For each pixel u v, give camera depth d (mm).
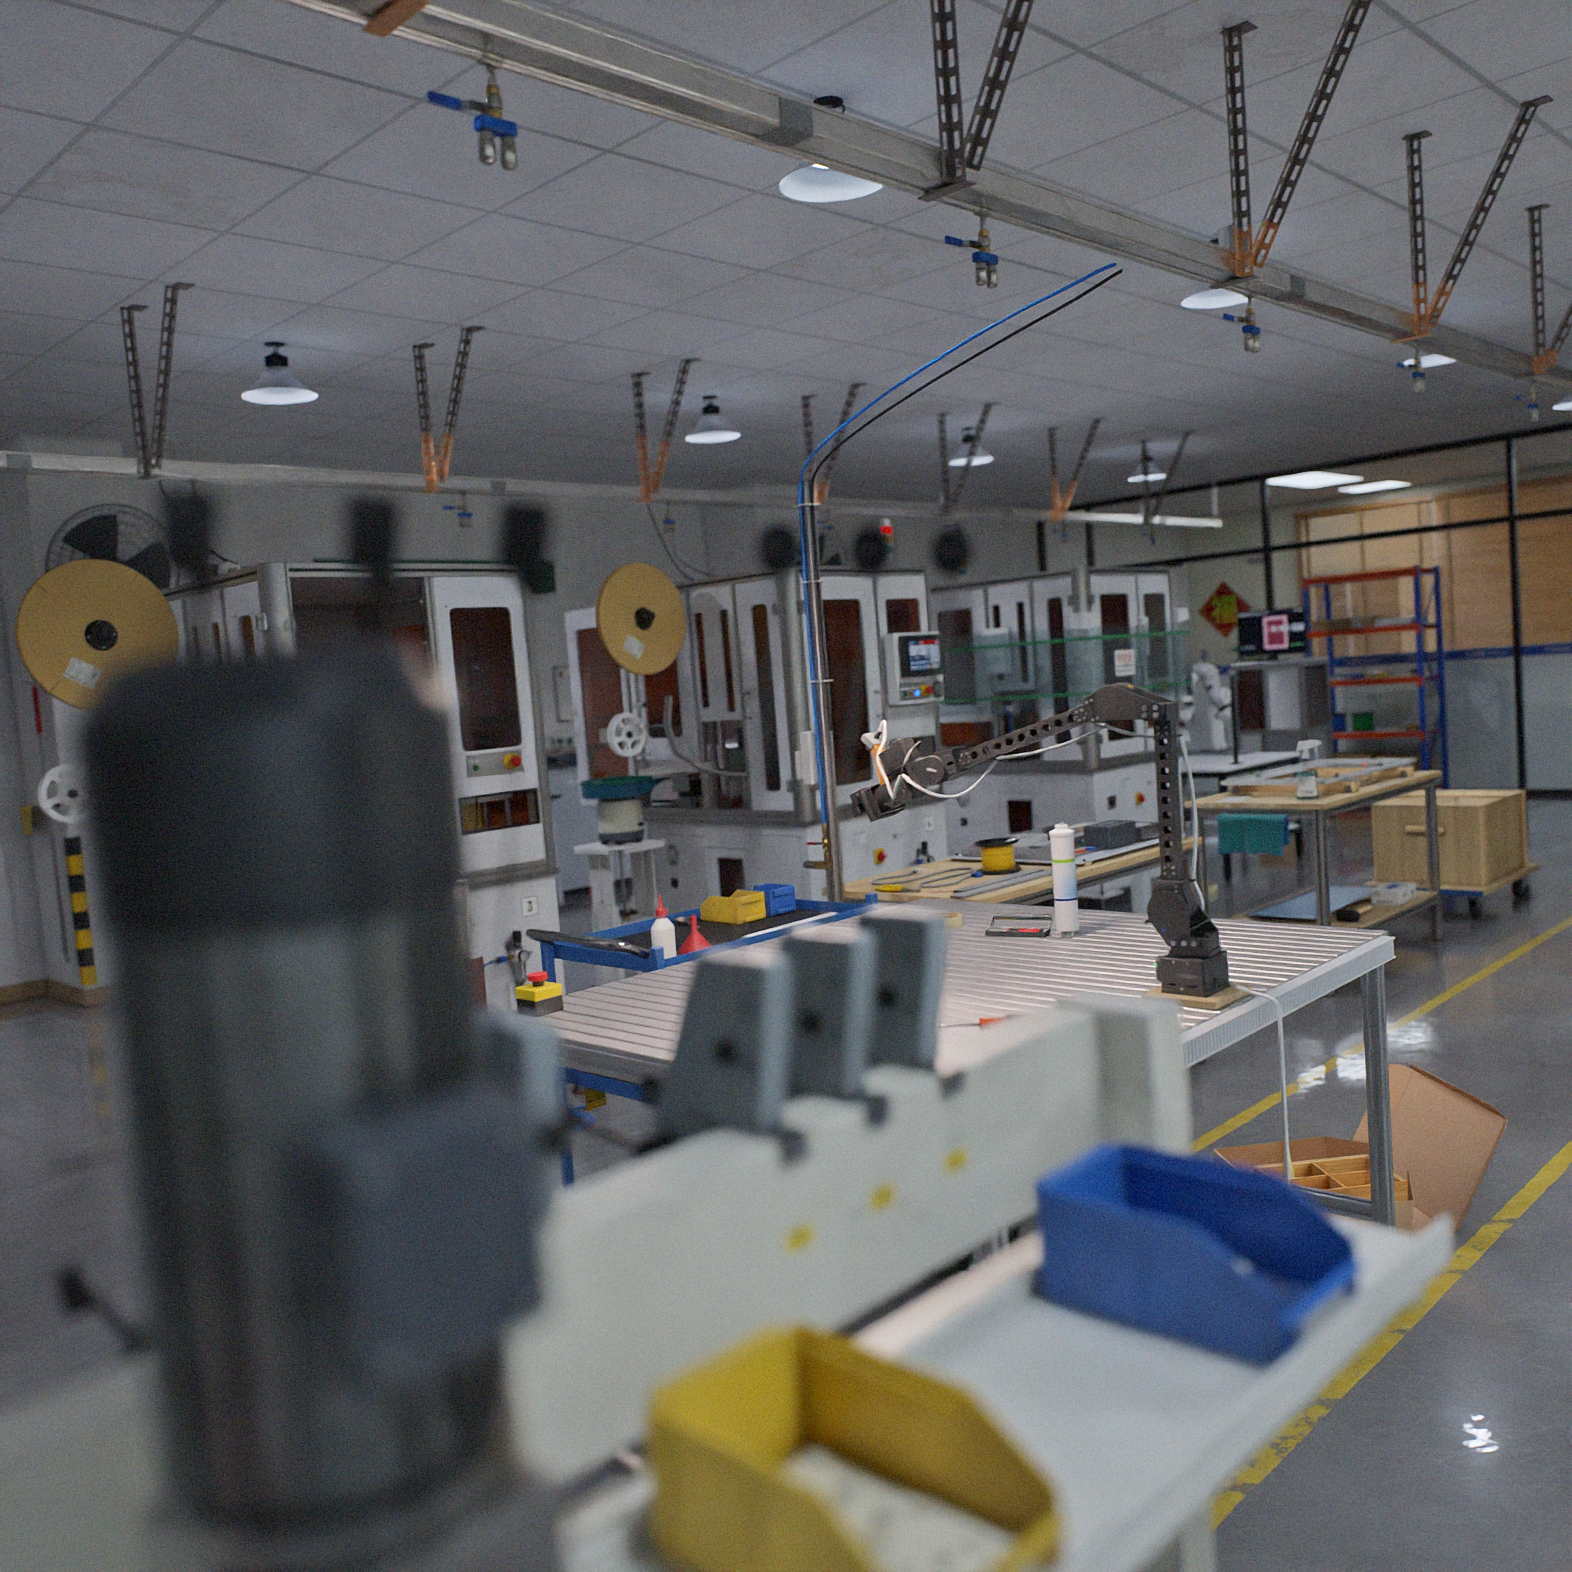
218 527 512
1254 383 8407
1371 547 15457
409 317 5573
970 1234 929
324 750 397
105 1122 5189
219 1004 400
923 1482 664
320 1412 410
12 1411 553
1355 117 4206
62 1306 717
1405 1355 2802
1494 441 11534
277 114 3602
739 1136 819
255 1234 405
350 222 4439
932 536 13503
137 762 390
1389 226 5365
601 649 7008
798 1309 811
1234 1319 782
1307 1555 2214
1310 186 4816
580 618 7089
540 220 4557
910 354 6917
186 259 4671
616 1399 715
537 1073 683
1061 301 6113
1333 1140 3736
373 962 409
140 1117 405
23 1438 531
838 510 8040
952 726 8630
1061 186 4619
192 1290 413
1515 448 12542
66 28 3080
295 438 7823
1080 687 7545
